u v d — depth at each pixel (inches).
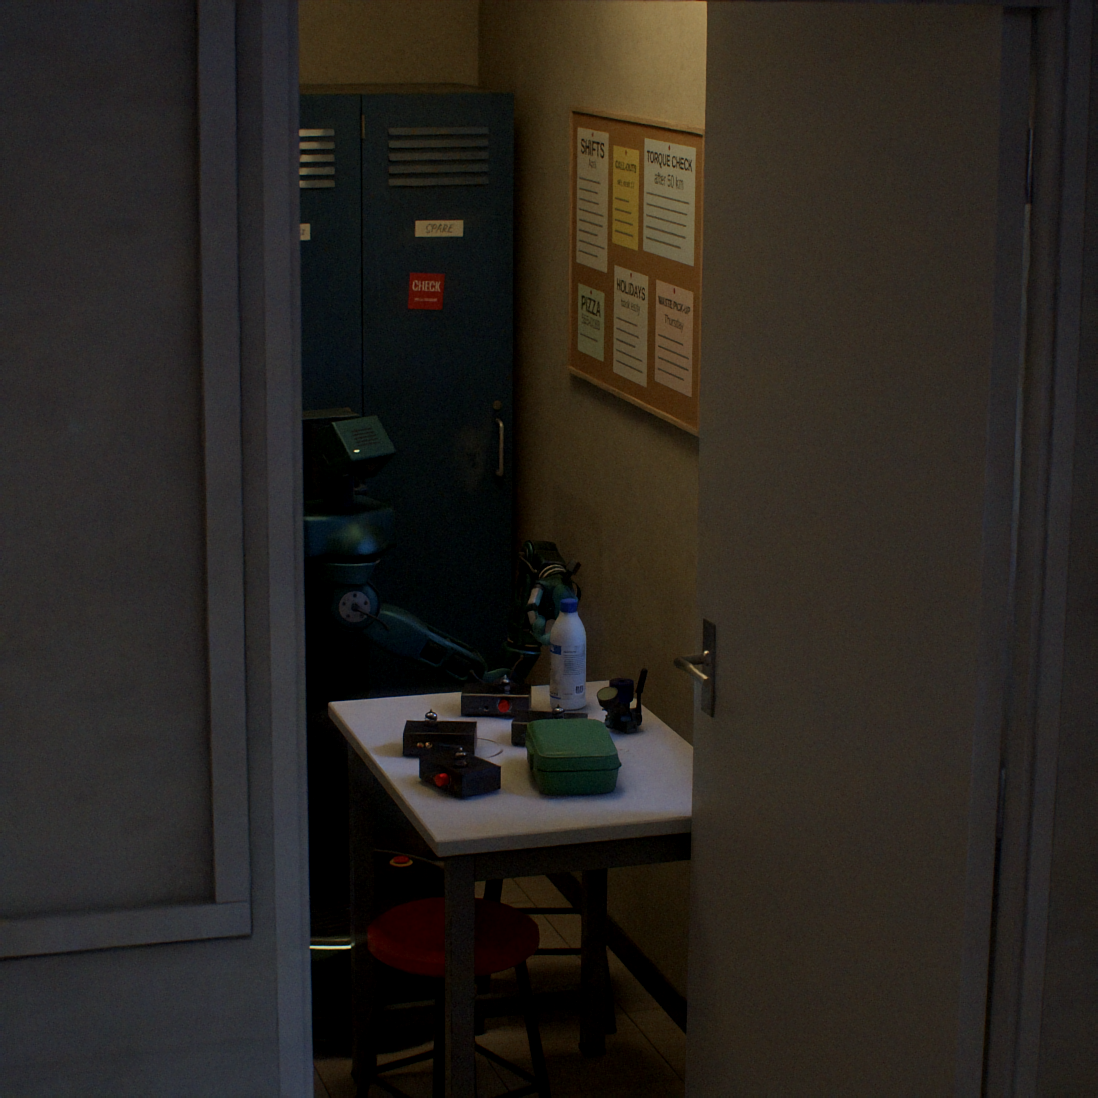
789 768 145.99
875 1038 137.11
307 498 197.13
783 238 142.19
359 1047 188.97
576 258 214.05
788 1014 148.18
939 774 128.23
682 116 188.95
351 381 223.75
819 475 139.71
